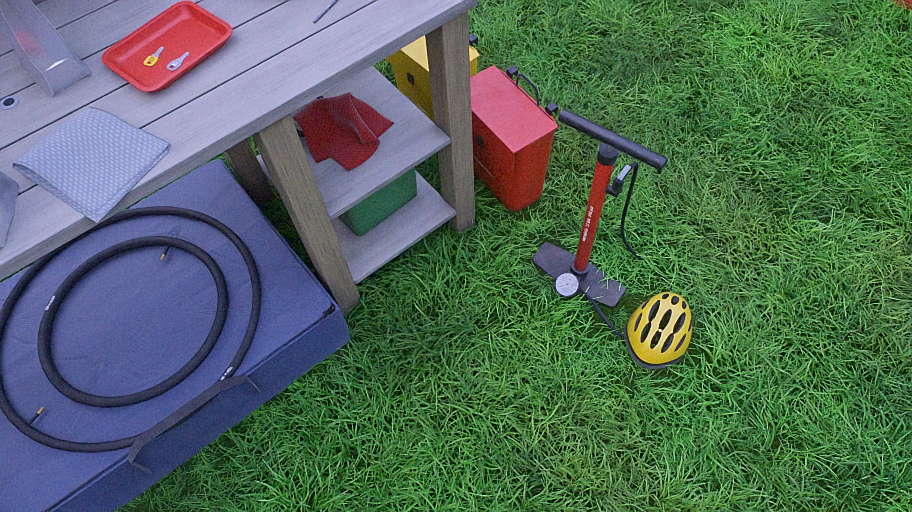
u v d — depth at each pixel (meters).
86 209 1.048
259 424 1.703
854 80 2.206
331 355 1.807
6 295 1.713
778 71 2.252
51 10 1.317
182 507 1.619
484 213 2.036
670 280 1.864
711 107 2.210
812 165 2.039
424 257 1.931
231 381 1.539
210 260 1.712
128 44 1.229
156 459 1.577
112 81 1.204
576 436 1.632
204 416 1.581
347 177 1.557
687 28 2.385
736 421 1.648
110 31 1.277
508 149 1.746
